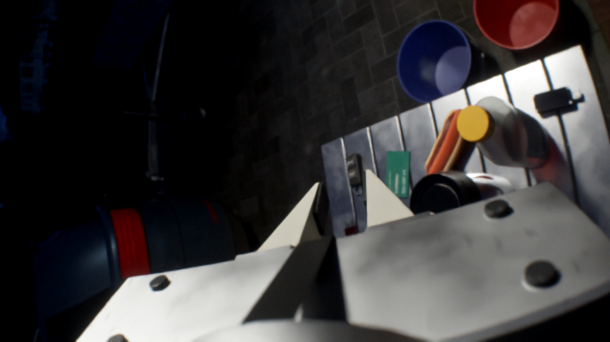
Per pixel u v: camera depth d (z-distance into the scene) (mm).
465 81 1041
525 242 63
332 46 1855
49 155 3720
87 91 4009
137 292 97
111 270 1548
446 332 51
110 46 2754
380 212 122
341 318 64
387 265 74
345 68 1785
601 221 395
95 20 4200
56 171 3748
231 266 96
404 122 679
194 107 2861
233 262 98
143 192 4258
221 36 2825
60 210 3665
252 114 2436
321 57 1918
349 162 765
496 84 531
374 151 744
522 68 493
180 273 101
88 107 3993
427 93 1279
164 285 95
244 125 2509
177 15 3694
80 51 4011
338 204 813
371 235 88
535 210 70
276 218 2220
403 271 70
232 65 2663
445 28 1141
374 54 1640
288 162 2131
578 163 427
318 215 149
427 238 78
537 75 473
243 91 2528
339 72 1817
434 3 1374
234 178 2607
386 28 1580
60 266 1515
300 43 2054
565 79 437
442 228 79
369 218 120
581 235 56
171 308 84
